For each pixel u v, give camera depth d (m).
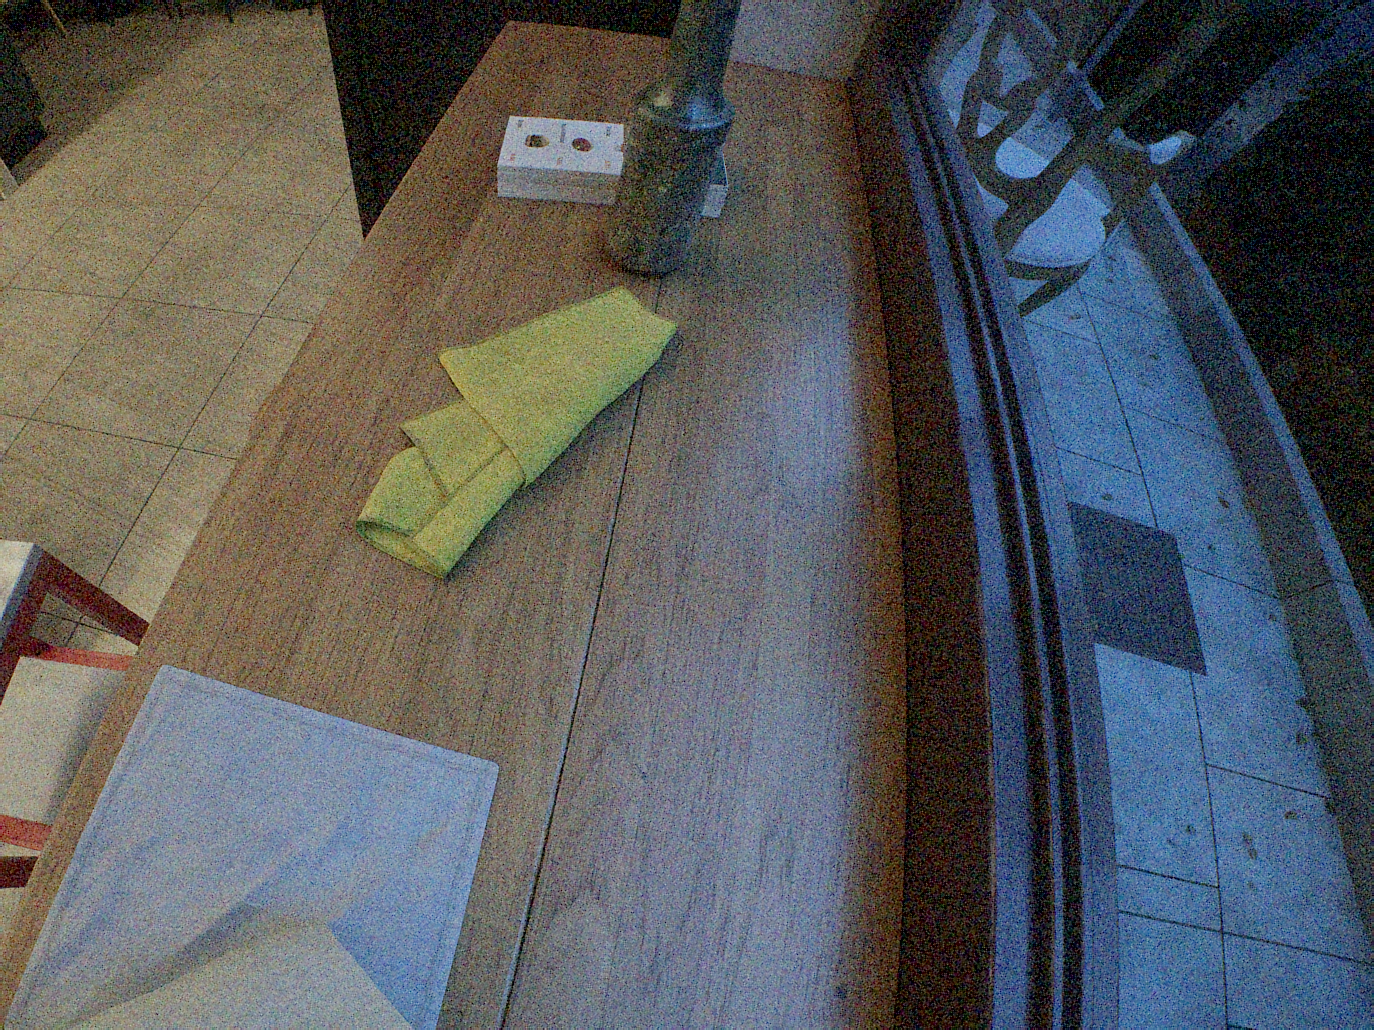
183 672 0.307
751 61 0.585
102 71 2.467
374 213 1.101
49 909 0.261
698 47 0.287
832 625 0.308
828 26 0.528
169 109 2.214
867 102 0.501
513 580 0.324
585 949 0.251
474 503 0.328
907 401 0.354
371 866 0.266
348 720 0.295
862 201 0.468
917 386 0.345
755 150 0.502
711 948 0.249
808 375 0.381
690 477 0.349
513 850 0.268
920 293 0.359
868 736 0.284
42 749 0.809
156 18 2.745
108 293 1.702
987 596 0.254
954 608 0.271
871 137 0.481
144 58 2.493
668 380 0.381
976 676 0.245
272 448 0.367
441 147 0.509
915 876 0.250
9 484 1.411
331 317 0.415
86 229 1.862
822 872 0.259
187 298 1.669
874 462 0.351
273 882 0.264
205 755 0.289
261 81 2.274
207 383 1.519
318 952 0.214
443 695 0.299
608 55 0.590
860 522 0.334
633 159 0.354
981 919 0.206
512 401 0.359
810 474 0.348
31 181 2.043
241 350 1.565
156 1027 0.195
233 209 1.854
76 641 1.227
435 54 0.808
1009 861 0.208
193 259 1.748
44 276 1.764
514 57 0.590
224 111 2.170
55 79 2.483
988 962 0.196
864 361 0.387
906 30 0.470
